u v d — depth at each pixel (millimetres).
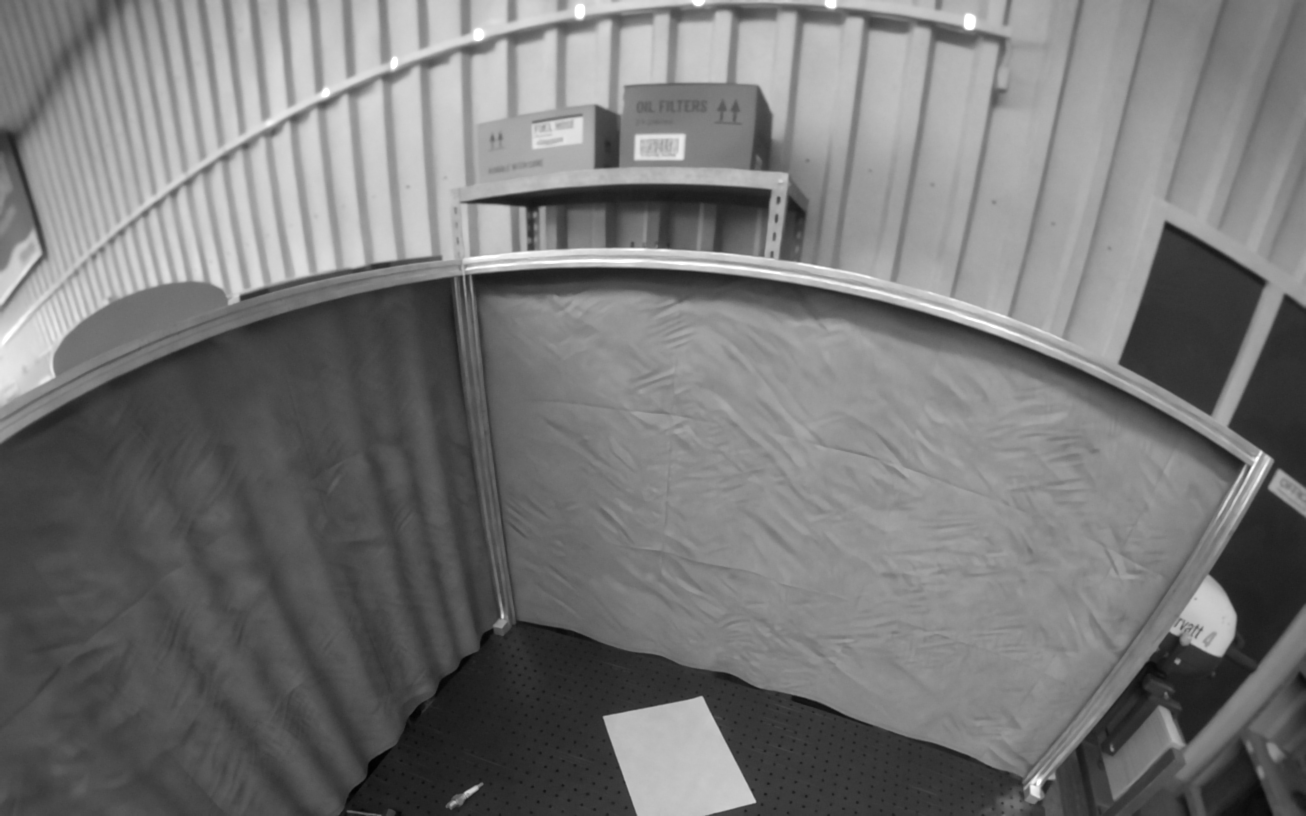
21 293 1628
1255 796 1481
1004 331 450
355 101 931
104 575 381
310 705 763
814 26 572
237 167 1137
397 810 907
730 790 962
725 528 889
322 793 844
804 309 568
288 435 535
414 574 912
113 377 274
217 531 503
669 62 769
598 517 961
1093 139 530
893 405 626
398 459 747
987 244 966
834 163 931
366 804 911
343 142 1091
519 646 1195
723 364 668
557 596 1168
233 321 359
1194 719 1740
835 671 1039
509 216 1328
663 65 778
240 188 1237
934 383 575
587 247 1403
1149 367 972
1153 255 690
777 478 789
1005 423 564
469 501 973
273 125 958
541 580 1143
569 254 563
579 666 1156
